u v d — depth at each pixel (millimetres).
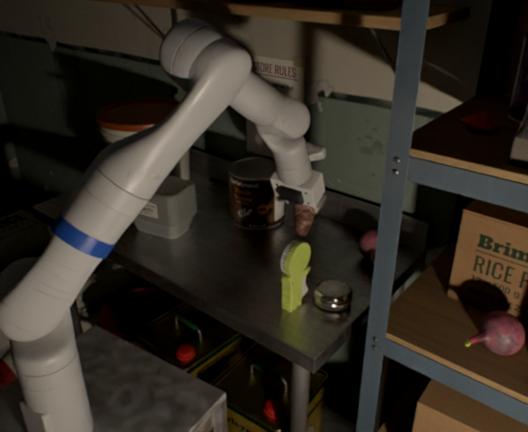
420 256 1298
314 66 1364
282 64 1425
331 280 1146
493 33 1043
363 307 1116
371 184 1382
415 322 980
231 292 1167
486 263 968
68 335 804
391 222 857
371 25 969
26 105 2458
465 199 1206
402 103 770
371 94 1288
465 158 754
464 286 1015
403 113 774
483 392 863
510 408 841
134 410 929
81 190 690
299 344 1015
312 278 1214
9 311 700
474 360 890
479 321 981
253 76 820
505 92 1088
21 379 785
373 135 1326
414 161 793
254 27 1443
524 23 1021
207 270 1247
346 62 1300
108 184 679
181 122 669
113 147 688
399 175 816
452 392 1008
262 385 1370
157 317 1614
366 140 1344
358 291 1168
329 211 1462
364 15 971
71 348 798
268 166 1438
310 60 1365
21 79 2399
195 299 1168
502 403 847
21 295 697
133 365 1028
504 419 951
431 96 1193
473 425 940
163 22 1667
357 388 1700
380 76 1255
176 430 890
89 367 1024
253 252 1318
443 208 1274
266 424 1253
